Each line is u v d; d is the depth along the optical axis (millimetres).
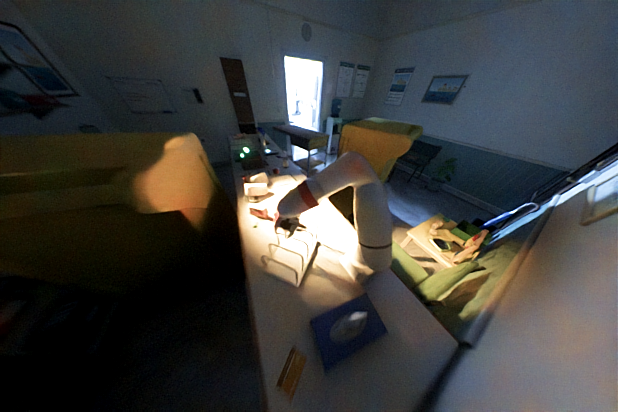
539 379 263
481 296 640
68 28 1612
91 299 1007
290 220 493
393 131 1230
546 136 1812
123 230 660
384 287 572
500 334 407
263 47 2440
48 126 1400
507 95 1980
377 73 3497
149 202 485
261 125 3158
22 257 589
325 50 2885
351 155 313
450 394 354
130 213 620
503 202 2277
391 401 360
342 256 663
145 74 2041
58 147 585
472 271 788
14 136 644
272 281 567
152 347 1000
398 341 448
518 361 314
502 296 546
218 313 1167
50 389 700
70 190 429
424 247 1237
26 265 616
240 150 1513
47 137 658
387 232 287
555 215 902
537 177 1946
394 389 375
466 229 1404
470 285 832
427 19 2468
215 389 877
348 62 3215
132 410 807
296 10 2362
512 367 311
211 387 882
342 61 3144
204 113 2594
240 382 903
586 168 1432
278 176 1235
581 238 532
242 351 1008
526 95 1855
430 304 656
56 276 687
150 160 547
